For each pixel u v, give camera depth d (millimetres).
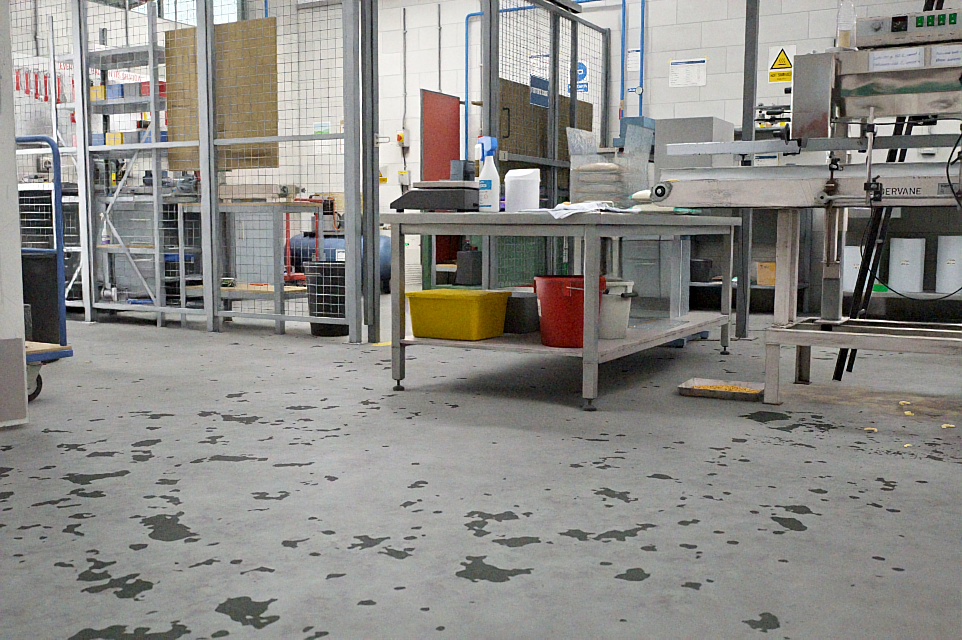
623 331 3739
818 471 2512
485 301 3630
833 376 3967
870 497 2272
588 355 3292
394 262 3650
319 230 5816
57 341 4426
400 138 8729
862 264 3895
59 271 3464
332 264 5378
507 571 1774
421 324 3707
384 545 1915
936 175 3182
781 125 7035
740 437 2912
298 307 7385
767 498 2260
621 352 3510
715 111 7423
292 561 1821
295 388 3741
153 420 3119
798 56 3204
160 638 1480
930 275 6788
